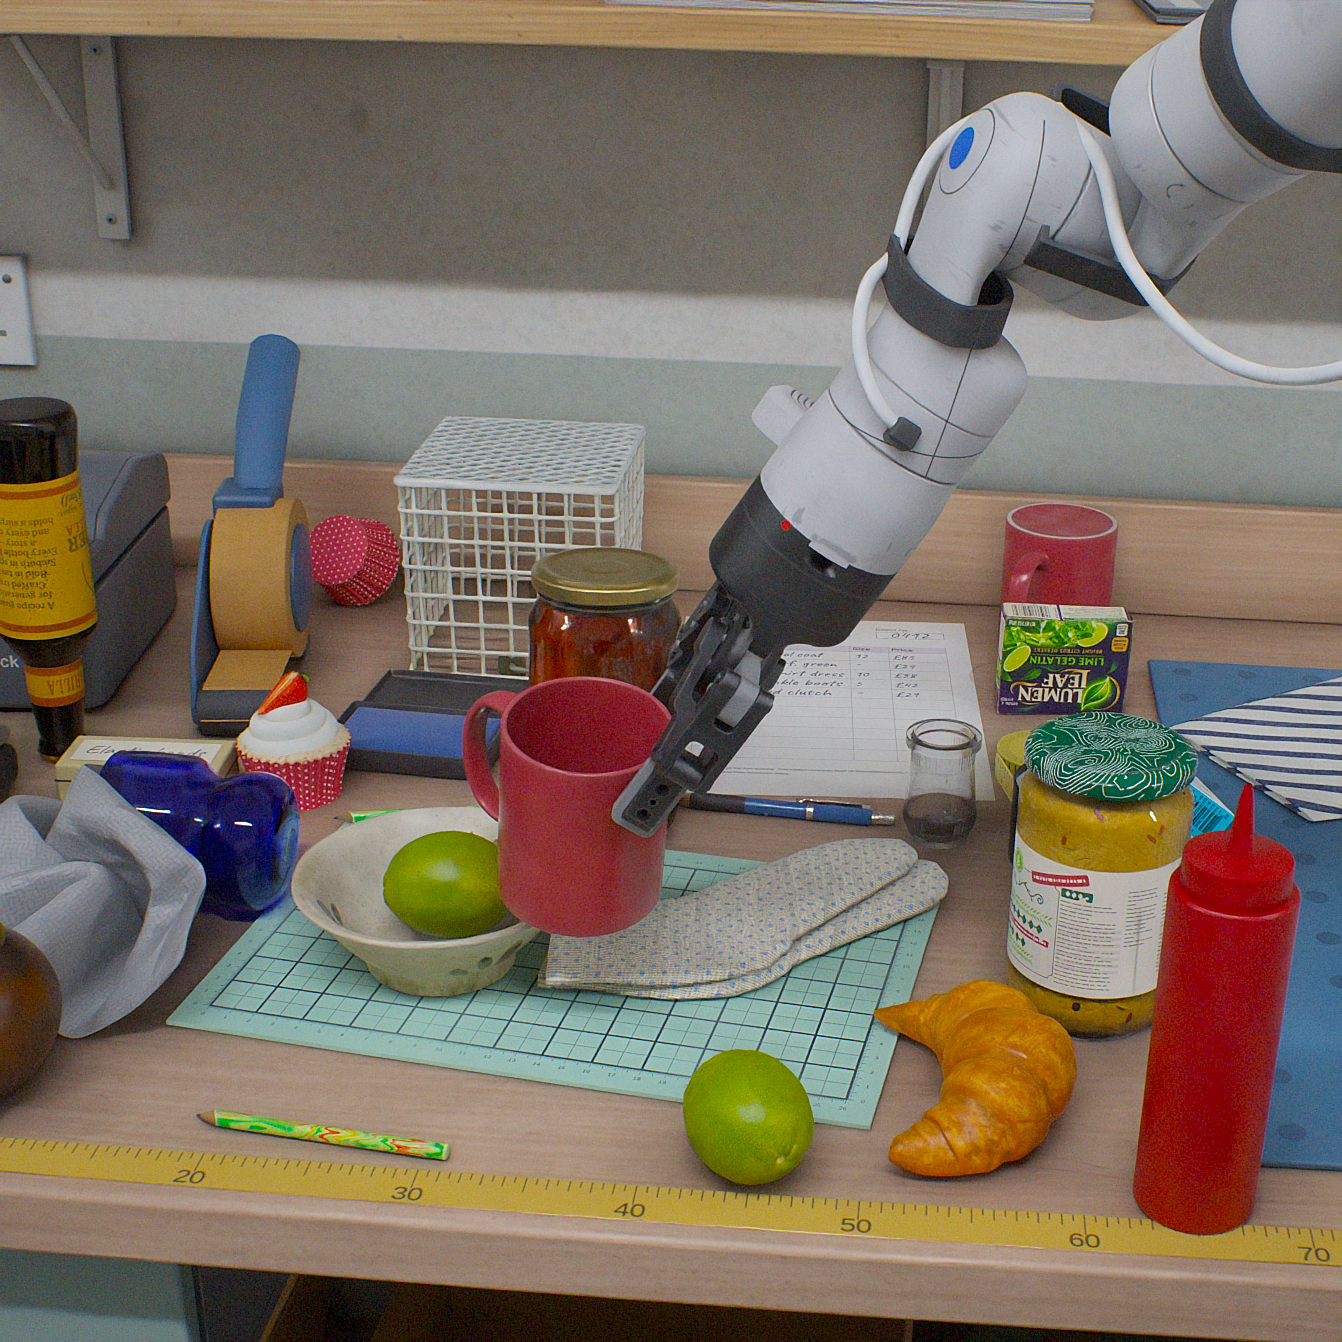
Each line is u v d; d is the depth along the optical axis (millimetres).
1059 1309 889
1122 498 1564
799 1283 893
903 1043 1036
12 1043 931
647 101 1482
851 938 1114
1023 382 863
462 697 1404
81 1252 917
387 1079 995
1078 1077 1012
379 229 1533
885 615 1572
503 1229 895
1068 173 799
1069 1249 891
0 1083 938
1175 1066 875
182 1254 913
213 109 1506
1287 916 844
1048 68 1452
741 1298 899
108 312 1574
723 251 1521
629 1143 953
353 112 1500
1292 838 1241
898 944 1119
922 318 831
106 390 1599
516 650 1490
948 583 1589
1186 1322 887
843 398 864
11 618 1243
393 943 1003
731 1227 899
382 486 1591
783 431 937
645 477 1579
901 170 1488
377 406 1588
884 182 1493
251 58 1489
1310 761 1331
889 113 1473
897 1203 917
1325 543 1554
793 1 1236
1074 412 1550
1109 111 769
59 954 1011
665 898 1158
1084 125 814
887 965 1099
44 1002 948
